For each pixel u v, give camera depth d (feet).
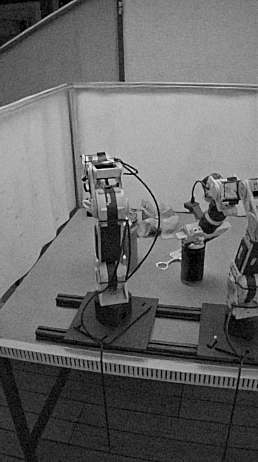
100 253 3.430
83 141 6.037
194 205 4.104
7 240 4.363
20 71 6.234
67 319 4.002
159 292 4.381
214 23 5.271
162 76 5.753
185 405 6.135
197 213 4.092
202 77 5.639
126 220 3.070
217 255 5.051
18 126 4.353
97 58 5.889
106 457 5.338
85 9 5.597
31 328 3.882
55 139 5.461
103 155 3.737
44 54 6.032
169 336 3.746
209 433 5.646
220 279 4.571
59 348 3.643
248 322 3.360
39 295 4.374
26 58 6.117
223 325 3.630
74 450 5.441
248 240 3.038
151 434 5.674
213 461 5.222
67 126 5.861
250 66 5.421
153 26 5.465
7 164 4.195
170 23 5.398
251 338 3.441
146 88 5.540
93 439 5.612
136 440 5.587
